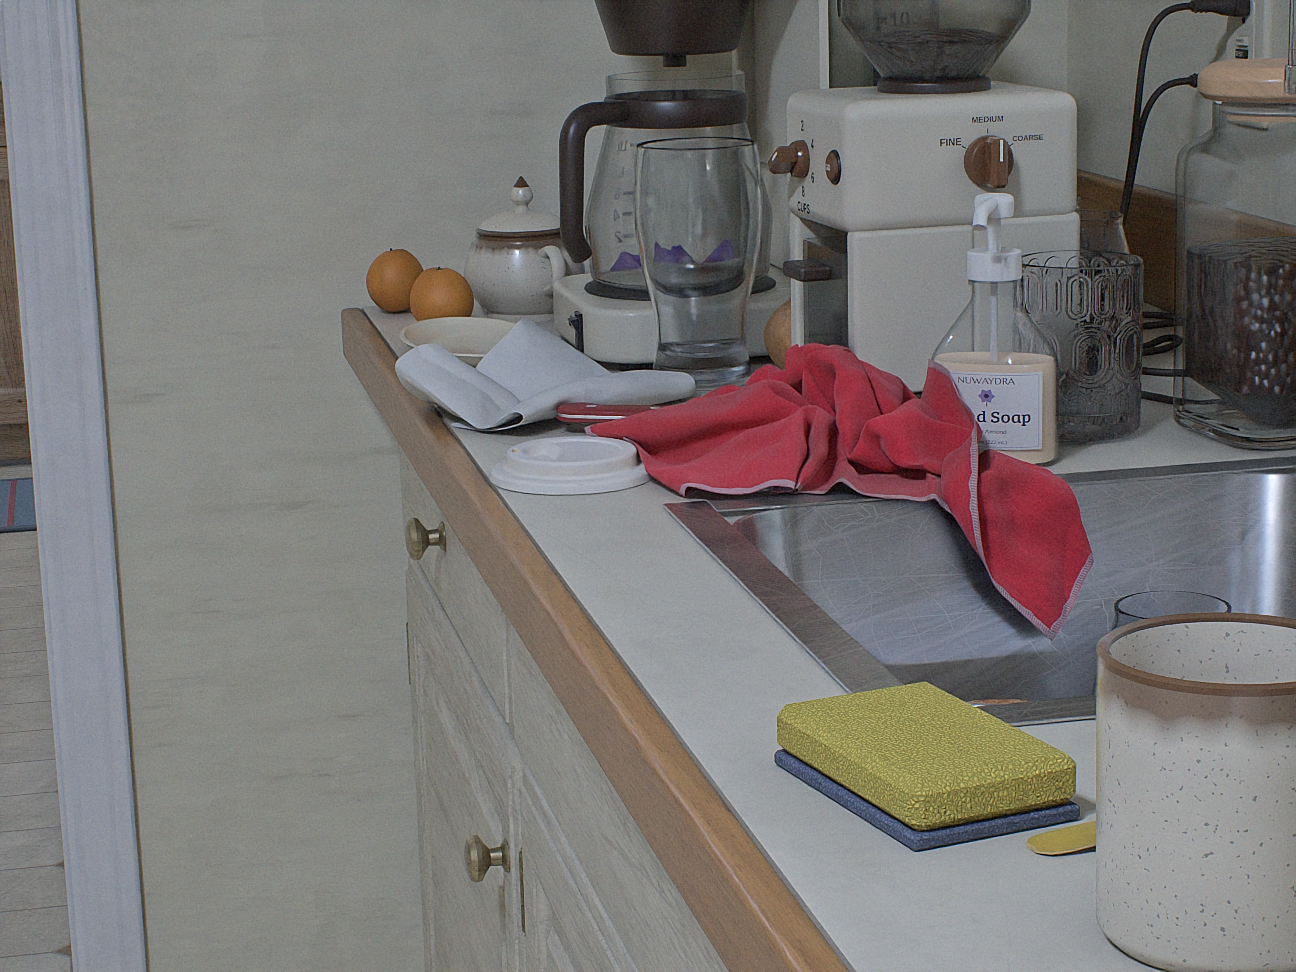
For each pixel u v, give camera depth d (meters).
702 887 0.960
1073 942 0.847
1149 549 1.495
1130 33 2.146
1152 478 1.489
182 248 2.163
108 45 2.116
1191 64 2.033
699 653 1.179
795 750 1.007
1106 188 2.165
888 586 1.465
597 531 1.408
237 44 2.137
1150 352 1.877
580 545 1.379
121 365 2.172
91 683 2.209
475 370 1.724
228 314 2.182
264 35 2.140
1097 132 2.232
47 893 3.400
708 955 1.143
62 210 2.121
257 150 2.159
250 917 2.297
